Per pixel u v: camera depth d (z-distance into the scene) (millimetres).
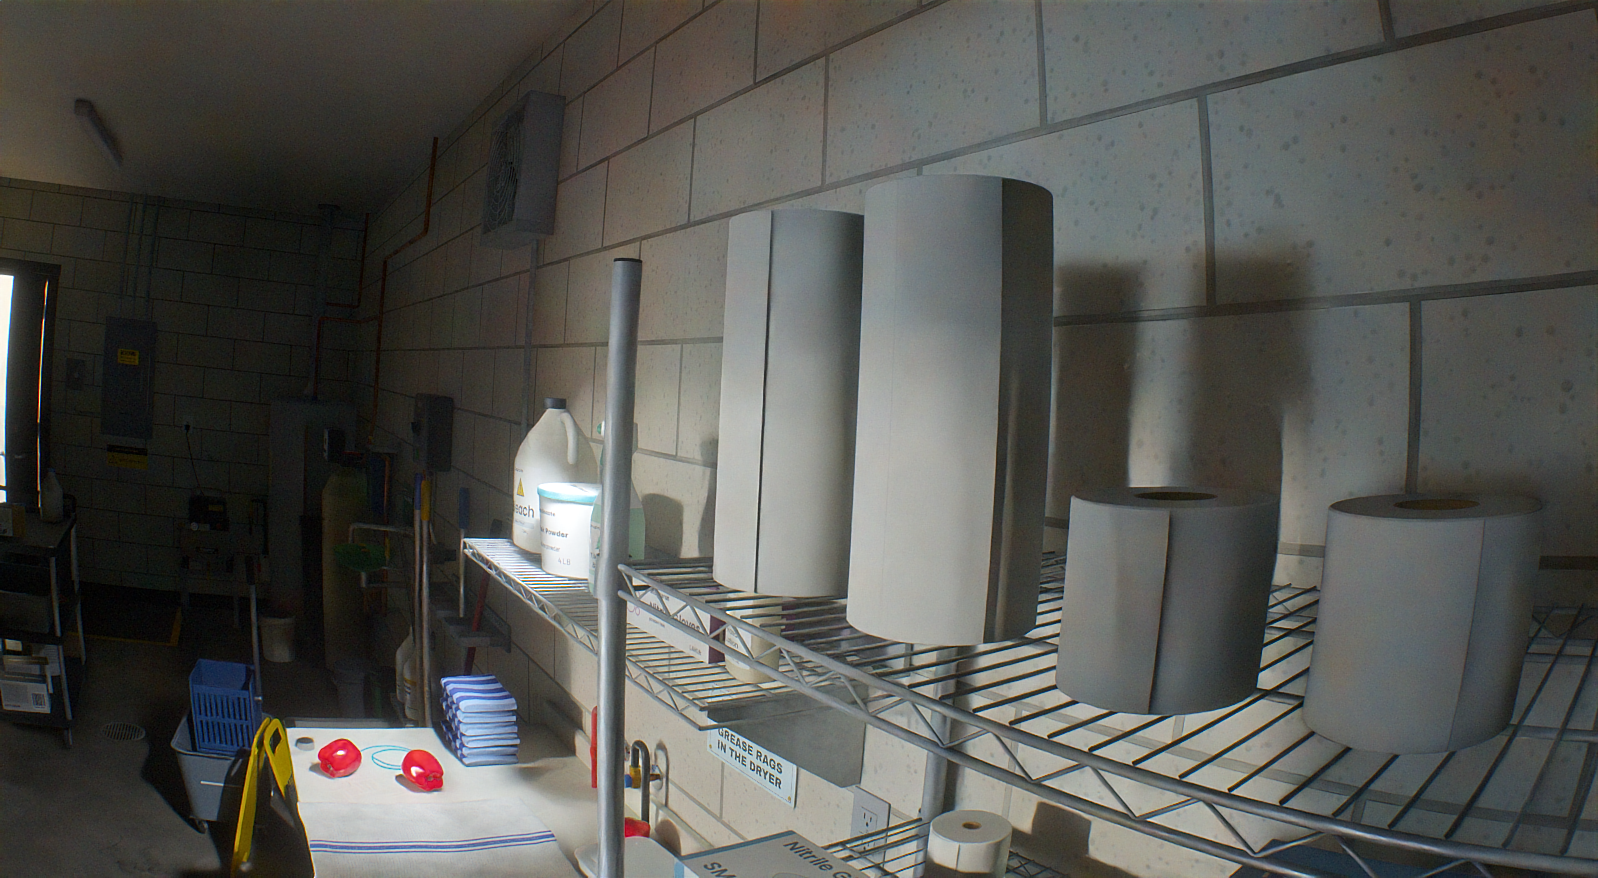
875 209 579
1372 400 601
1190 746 684
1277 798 593
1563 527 436
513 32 2498
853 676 467
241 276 5380
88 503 4630
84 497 4619
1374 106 618
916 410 532
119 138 3614
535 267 2324
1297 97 684
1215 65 762
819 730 1033
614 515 747
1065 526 861
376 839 1269
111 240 4891
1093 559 399
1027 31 977
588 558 1439
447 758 1703
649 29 1896
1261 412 691
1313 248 664
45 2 2014
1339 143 647
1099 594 392
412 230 4121
